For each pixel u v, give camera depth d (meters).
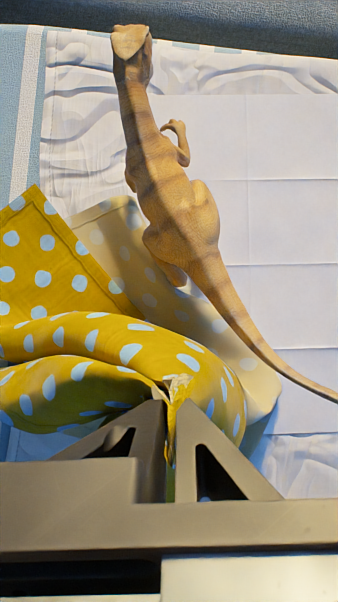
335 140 0.309
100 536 0.070
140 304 0.301
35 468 0.081
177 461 0.108
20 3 0.416
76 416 0.189
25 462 0.082
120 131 0.305
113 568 0.075
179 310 0.288
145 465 0.090
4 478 0.079
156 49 0.305
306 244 0.309
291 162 0.308
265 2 0.411
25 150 0.304
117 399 0.160
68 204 0.303
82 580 0.075
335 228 0.309
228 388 0.197
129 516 0.072
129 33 0.217
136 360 0.158
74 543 0.069
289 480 0.310
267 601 0.063
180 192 0.224
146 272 0.281
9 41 0.303
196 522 0.070
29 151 0.304
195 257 0.224
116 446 0.106
